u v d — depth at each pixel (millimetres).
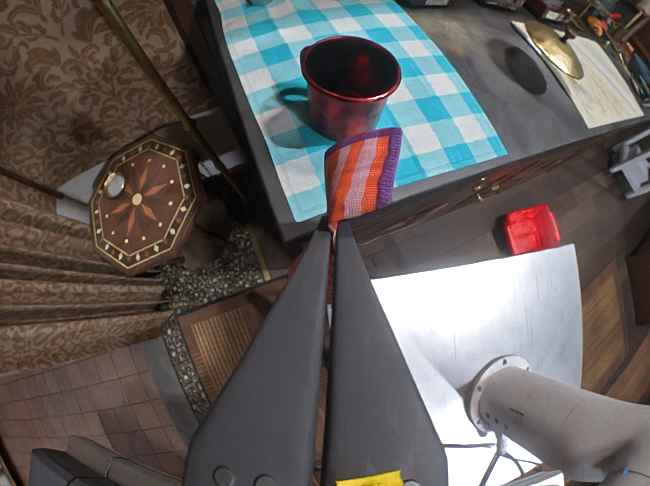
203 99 647
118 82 441
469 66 294
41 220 484
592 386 1075
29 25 170
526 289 326
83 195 740
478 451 287
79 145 531
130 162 609
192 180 606
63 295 506
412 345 310
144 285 915
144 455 964
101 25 285
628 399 1050
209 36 450
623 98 330
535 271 330
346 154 95
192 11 365
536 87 299
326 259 82
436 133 271
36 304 392
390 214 519
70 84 354
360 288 74
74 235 641
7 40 155
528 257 333
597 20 351
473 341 313
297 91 273
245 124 265
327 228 93
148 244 579
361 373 55
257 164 259
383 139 87
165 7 331
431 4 300
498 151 272
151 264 573
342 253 84
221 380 1052
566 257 336
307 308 68
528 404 208
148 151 615
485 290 323
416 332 313
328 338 1103
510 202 1229
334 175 95
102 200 591
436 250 1174
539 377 234
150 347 1062
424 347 310
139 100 530
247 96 270
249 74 275
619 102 323
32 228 421
